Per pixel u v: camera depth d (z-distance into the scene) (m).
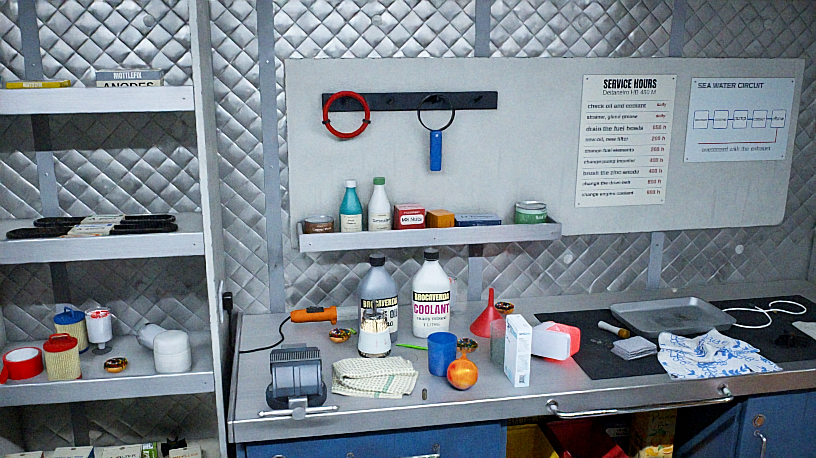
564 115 2.167
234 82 1.994
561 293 2.340
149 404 2.197
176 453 2.097
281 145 2.061
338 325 2.103
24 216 1.989
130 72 1.664
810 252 2.468
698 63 2.197
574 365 1.864
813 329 2.034
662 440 2.078
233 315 2.169
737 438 1.878
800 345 1.959
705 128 2.255
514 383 1.752
